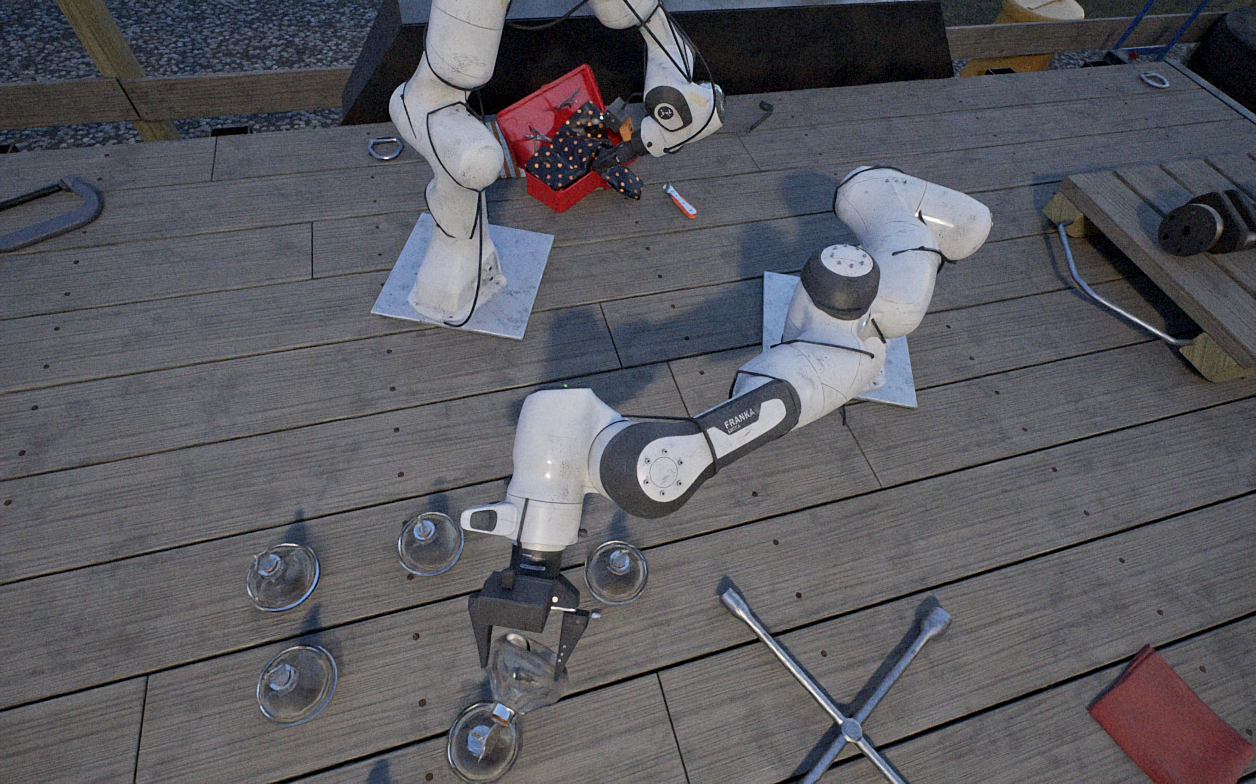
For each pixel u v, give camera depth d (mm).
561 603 661
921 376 1283
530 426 659
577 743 851
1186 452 1228
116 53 1827
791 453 1149
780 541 1047
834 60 1911
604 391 1193
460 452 1092
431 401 1149
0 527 952
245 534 977
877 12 1815
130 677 862
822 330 794
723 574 1006
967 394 1265
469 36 910
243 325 1209
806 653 946
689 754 855
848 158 1712
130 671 856
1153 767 888
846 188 1026
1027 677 953
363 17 3010
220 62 2687
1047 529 1103
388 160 1537
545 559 659
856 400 1234
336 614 921
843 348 760
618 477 600
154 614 899
